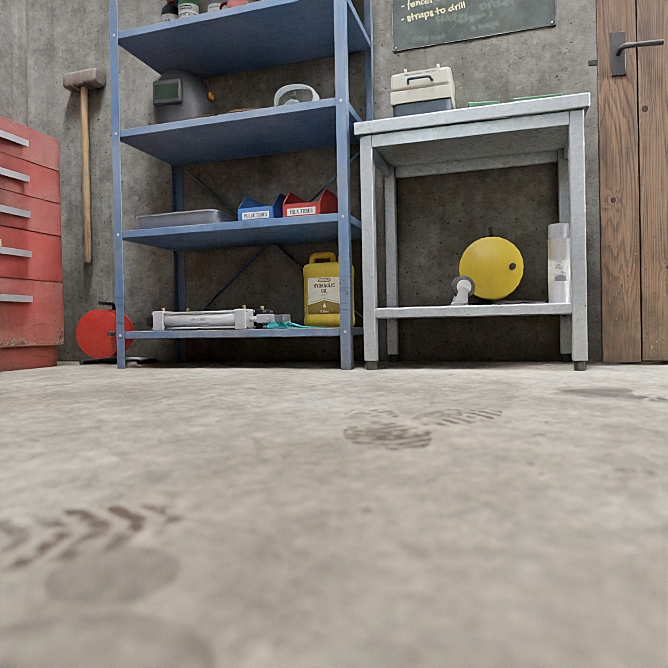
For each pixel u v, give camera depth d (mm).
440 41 2121
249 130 2033
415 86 1835
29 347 2179
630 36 1753
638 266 1760
